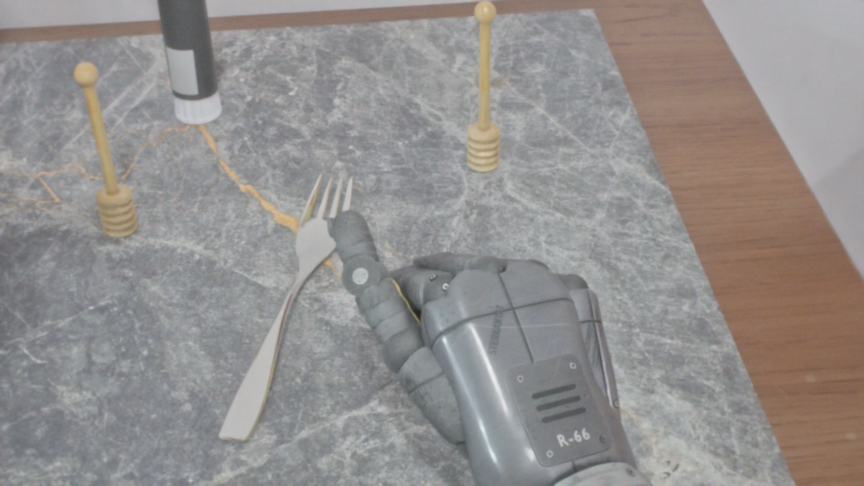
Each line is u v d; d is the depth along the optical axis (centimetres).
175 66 77.4
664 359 62.7
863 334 64.1
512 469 46.0
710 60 85.7
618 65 85.4
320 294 66.8
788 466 57.2
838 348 63.3
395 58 86.3
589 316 50.3
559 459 46.0
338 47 87.6
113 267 68.8
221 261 69.1
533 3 92.5
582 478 45.5
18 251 70.0
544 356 47.9
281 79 84.3
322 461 57.6
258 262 69.0
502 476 46.2
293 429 59.2
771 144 77.7
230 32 89.4
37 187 74.8
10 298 66.9
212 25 90.4
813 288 66.9
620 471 45.7
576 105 81.3
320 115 80.7
